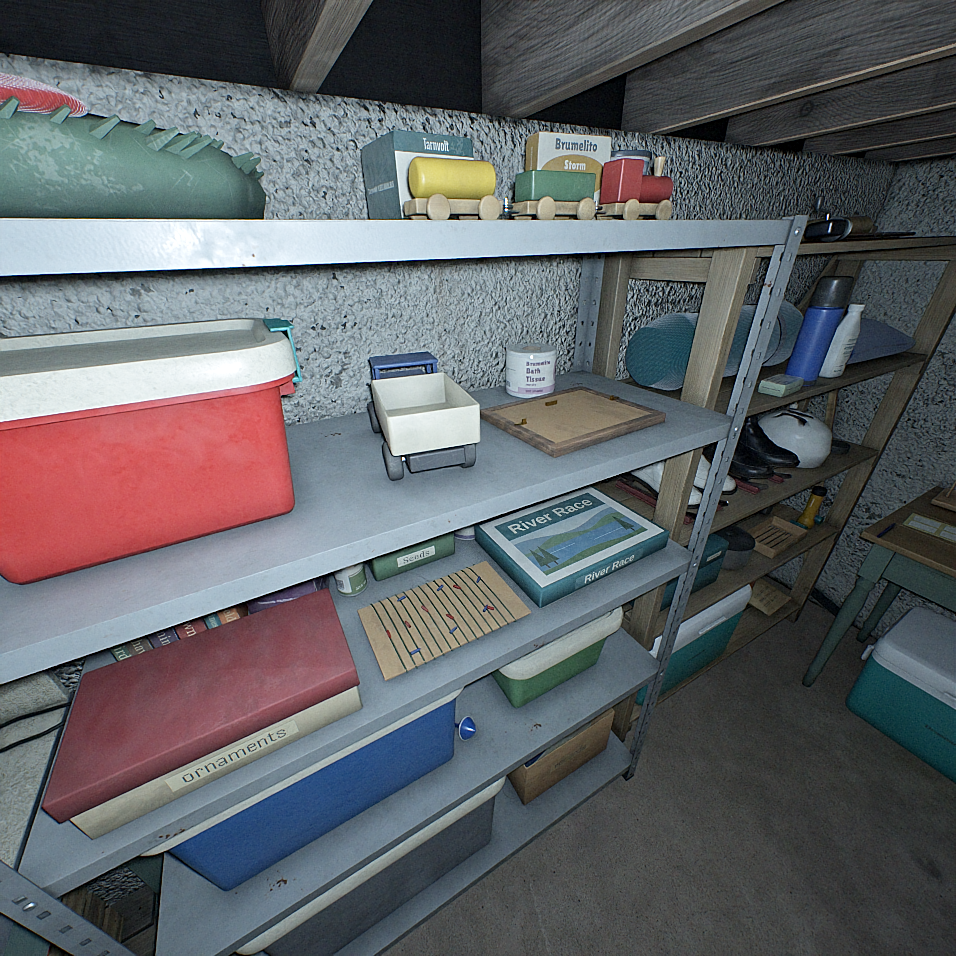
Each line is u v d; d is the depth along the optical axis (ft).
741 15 1.572
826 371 3.902
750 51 2.544
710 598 4.676
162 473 1.469
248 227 1.072
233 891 2.588
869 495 6.004
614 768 4.602
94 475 1.373
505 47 2.533
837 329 3.760
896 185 4.978
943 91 2.773
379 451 2.367
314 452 2.378
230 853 2.376
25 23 1.890
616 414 2.637
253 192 1.451
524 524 3.325
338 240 1.179
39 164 0.942
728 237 1.910
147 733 1.784
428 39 2.596
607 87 3.248
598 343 3.652
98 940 1.865
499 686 3.698
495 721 3.461
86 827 1.703
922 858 4.142
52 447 1.281
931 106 2.832
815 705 5.503
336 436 2.575
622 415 2.619
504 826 4.170
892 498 5.787
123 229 0.966
